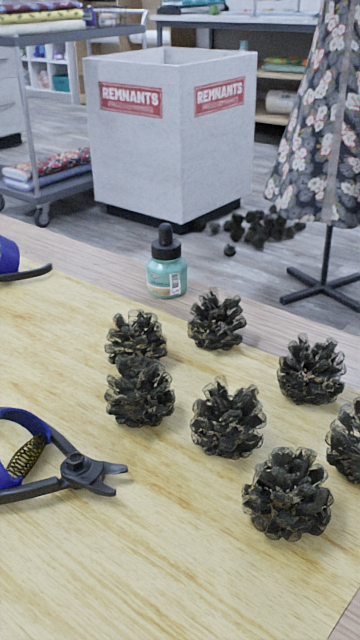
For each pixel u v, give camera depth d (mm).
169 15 4442
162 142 2684
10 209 3287
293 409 521
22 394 548
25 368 585
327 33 1808
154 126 2677
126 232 2950
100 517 420
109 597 365
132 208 2986
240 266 2574
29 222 3102
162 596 365
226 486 443
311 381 506
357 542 397
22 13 2780
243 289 2383
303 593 365
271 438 488
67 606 361
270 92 4416
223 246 2770
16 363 593
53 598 366
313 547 394
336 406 523
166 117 2612
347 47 1776
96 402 535
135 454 475
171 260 692
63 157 3287
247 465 462
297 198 1959
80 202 3366
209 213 3030
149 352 575
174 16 4405
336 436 441
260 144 4452
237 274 2505
